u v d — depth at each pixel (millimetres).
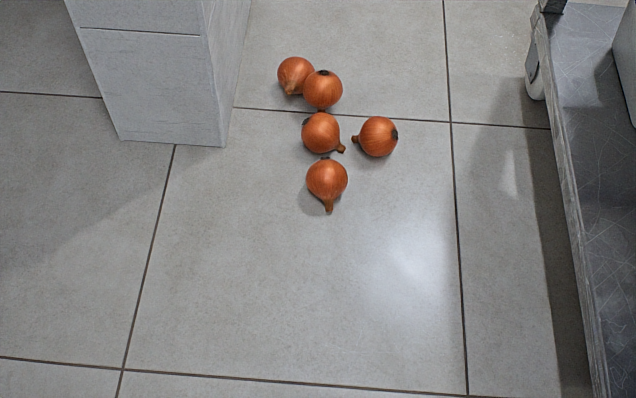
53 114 1178
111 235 1042
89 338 947
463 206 1088
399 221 1069
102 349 938
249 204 1081
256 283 1001
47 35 1290
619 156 932
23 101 1194
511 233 1061
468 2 1372
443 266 1025
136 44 930
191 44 921
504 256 1037
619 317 794
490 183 1115
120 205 1074
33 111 1181
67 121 1170
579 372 934
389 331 963
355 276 1012
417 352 947
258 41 1293
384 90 1229
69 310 970
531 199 1099
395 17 1341
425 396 911
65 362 927
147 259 1022
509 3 1373
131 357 933
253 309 978
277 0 1362
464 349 952
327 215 1072
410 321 973
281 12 1342
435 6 1362
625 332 783
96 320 962
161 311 973
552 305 992
